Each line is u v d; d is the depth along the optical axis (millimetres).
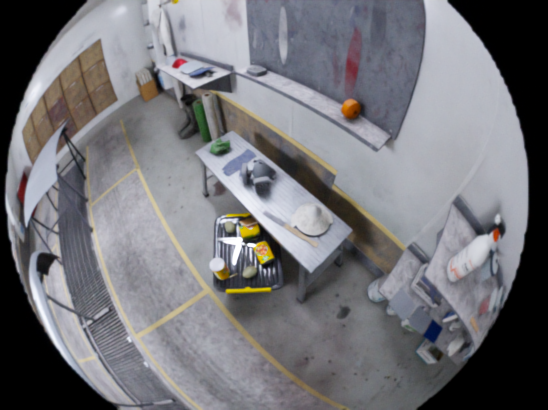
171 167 1953
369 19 442
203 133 2031
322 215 962
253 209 1078
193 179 1853
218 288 1023
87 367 490
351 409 632
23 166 1196
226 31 1053
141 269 1364
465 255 346
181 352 1015
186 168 1934
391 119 661
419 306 707
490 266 299
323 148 1100
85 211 1676
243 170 1087
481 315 229
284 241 977
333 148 1039
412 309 708
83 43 1322
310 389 846
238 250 1137
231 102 1574
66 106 1910
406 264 855
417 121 578
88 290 1183
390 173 823
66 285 1127
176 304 1229
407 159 708
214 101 1805
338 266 1368
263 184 1068
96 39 1544
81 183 1922
